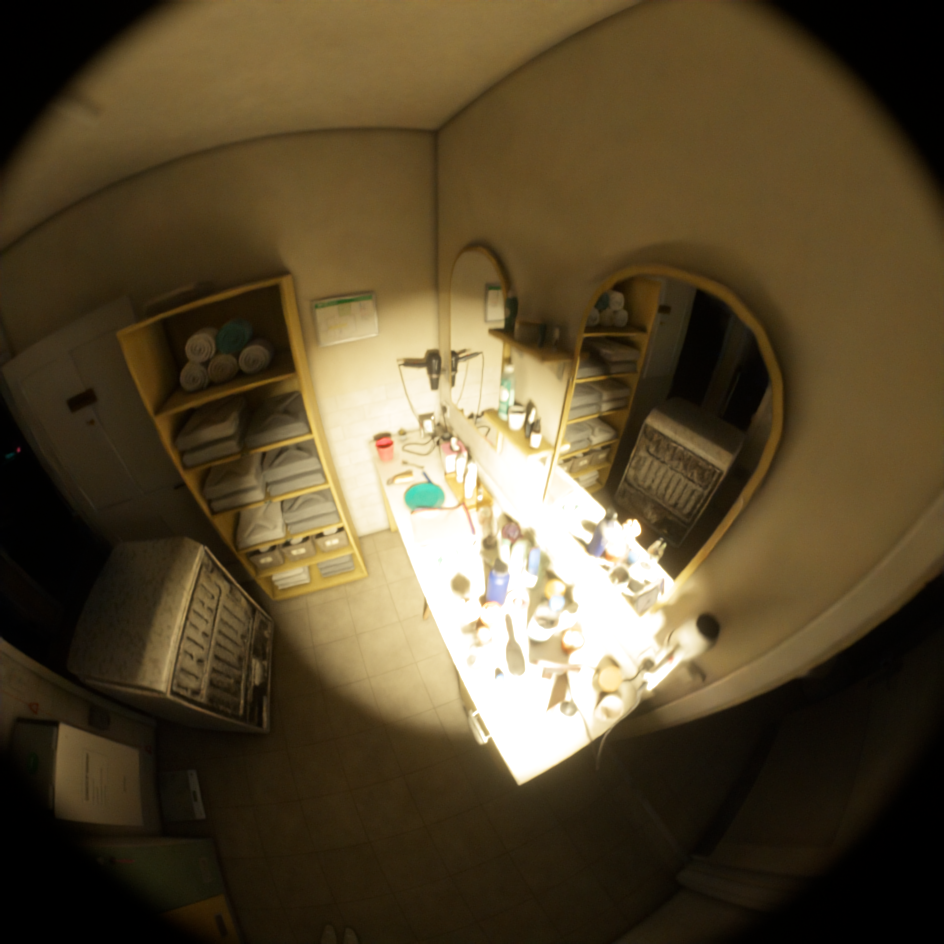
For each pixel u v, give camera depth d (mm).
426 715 1342
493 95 610
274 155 797
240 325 988
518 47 370
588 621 978
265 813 747
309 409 1211
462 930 382
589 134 444
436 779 1057
